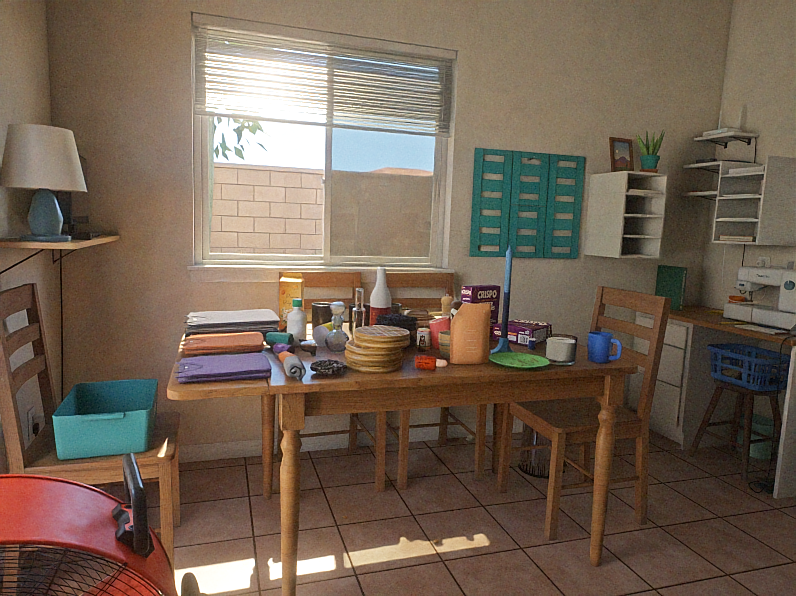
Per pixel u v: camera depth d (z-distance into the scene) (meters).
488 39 2.906
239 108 2.614
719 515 2.402
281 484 1.607
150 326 2.593
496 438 2.688
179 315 2.625
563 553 2.072
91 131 2.416
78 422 1.661
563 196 3.167
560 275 3.231
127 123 2.453
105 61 2.397
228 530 2.140
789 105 3.011
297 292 2.256
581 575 1.945
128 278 2.537
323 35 2.661
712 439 3.173
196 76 2.540
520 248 3.128
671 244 3.443
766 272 2.843
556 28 3.015
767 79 3.130
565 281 3.247
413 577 1.897
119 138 2.452
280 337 1.911
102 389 1.996
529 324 2.252
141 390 2.040
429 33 2.808
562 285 3.244
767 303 3.129
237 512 2.272
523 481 2.645
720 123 3.350
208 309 2.661
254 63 2.608
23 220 2.018
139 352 2.593
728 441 2.842
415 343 2.099
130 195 2.494
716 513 2.418
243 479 2.559
